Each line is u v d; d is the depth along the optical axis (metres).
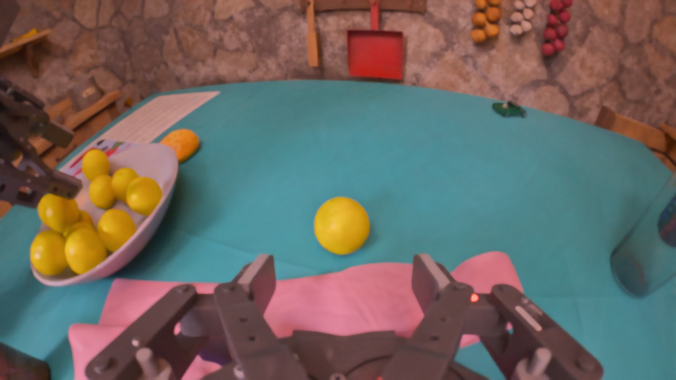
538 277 0.179
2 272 0.162
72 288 0.171
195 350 0.076
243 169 0.318
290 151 0.343
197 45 1.149
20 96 0.111
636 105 0.661
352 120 0.403
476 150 0.331
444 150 0.332
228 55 1.161
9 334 0.108
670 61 0.459
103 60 1.096
